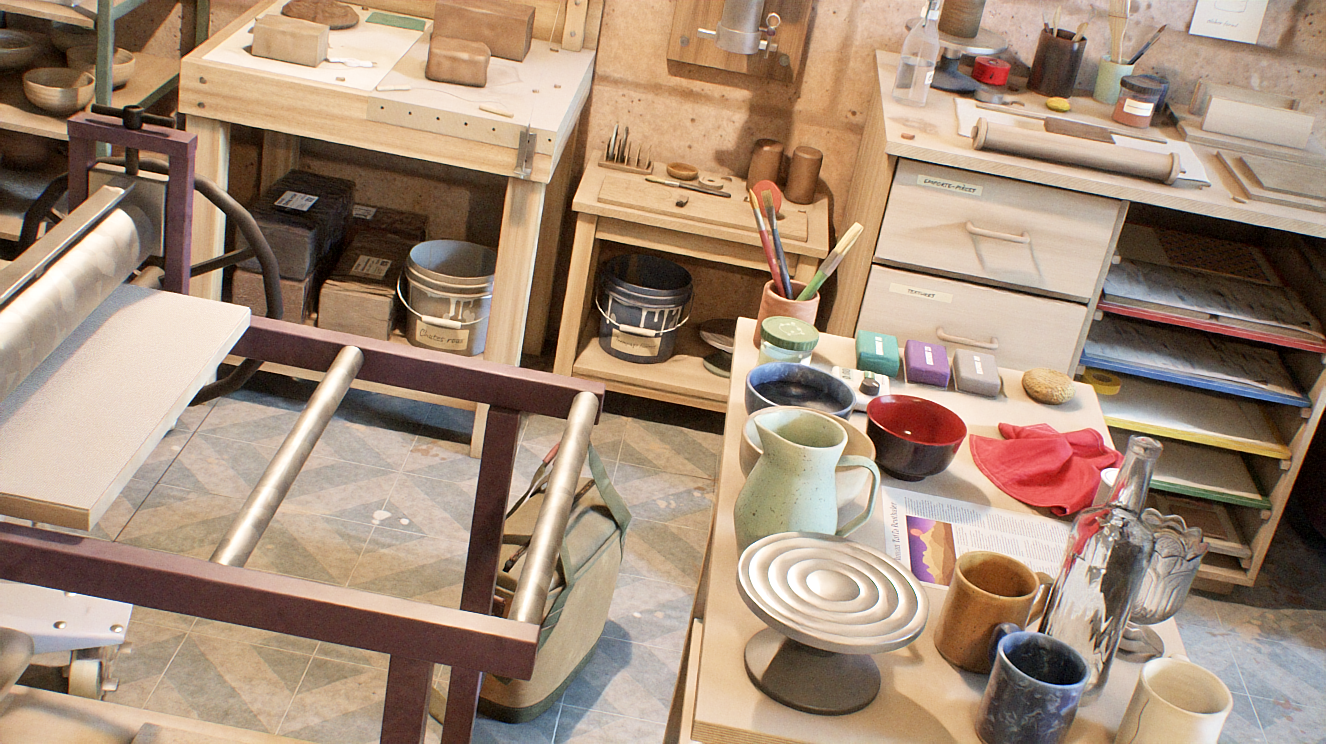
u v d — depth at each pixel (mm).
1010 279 3182
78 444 1676
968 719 1518
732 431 1949
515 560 2607
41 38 3732
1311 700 3213
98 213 1880
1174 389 3527
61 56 3645
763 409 1838
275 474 1744
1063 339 3228
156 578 1560
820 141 3793
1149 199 3060
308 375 3463
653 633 3034
